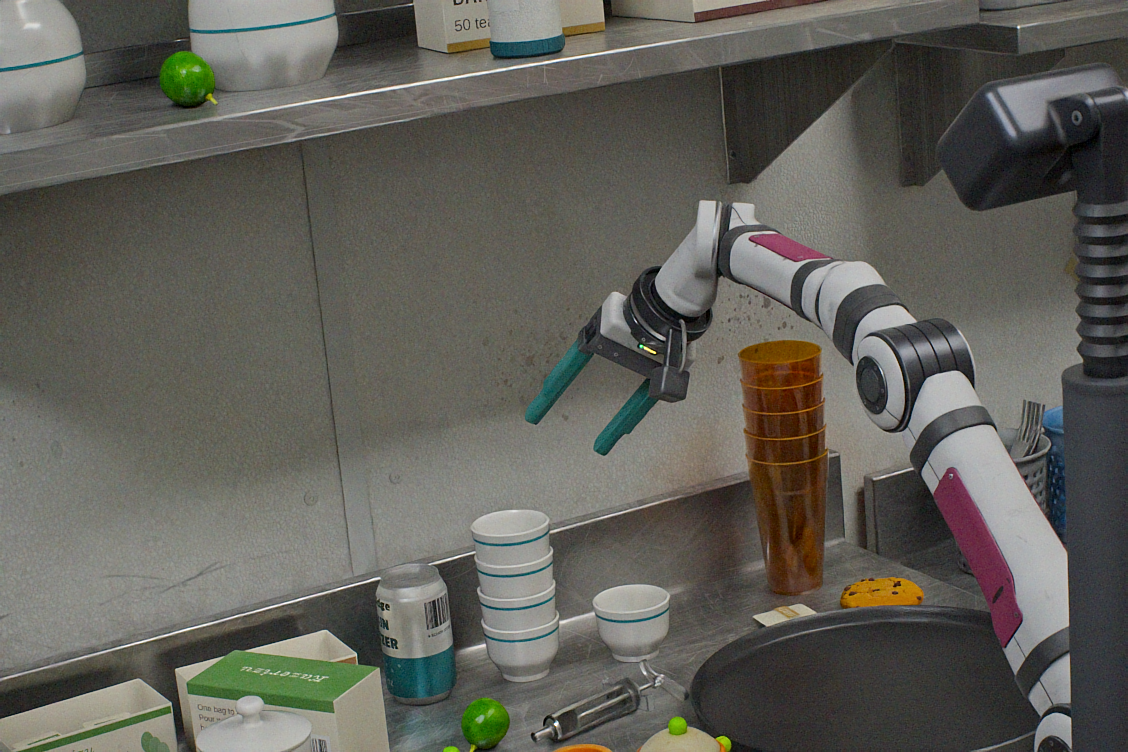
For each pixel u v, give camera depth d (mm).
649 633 2191
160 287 2078
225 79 1878
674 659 2207
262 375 2145
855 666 2137
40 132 1766
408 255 2195
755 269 1740
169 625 2147
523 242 2254
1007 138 1236
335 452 2198
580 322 2303
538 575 2153
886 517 2502
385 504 2235
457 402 2252
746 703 2079
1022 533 1495
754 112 2313
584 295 2300
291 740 1783
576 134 2259
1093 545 1284
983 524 1507
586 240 2288
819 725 2019
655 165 2311
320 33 1876
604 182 2286
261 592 2188
